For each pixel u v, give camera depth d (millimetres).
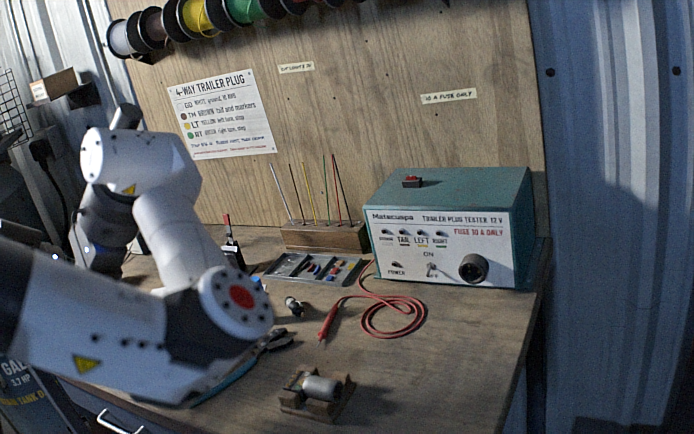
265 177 1247
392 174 1026
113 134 568
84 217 628
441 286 943
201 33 975
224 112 1204
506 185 874
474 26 860
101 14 1293
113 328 371
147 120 1339
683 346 1010
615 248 986
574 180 960
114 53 1095
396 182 987
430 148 1016
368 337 863
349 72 1012
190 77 1198
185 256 517
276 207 1279
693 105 783
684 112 799
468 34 872
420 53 929
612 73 831
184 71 1198
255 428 728
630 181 910
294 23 1009
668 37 753
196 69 1178
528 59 846
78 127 1552
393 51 950
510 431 1383
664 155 839
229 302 450
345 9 948
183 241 527
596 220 980
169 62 1205
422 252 919
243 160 1252
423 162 1038
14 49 1522
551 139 945
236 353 426
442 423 665
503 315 831
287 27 1021
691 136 810
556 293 1097
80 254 678
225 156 1272
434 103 966
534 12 841
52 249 912
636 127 847
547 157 956
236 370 836
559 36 843
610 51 814
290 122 1135
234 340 435
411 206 887
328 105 1071
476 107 932
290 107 1115
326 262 1108
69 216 1891
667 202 887
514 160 949
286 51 1050
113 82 1345
